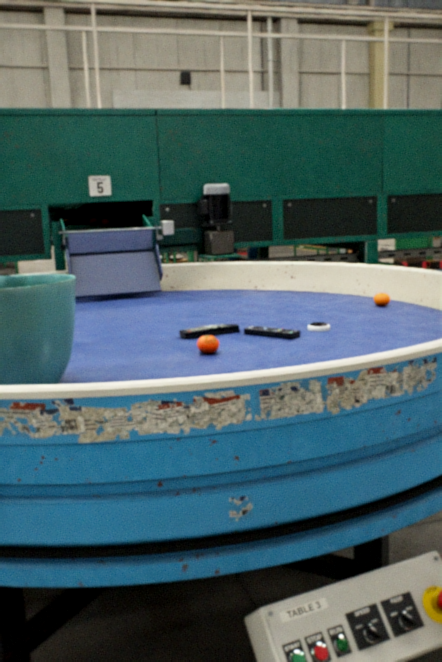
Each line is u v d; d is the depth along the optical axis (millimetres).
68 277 1483
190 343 1840
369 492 1142
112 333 2034
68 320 1383
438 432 1244
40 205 3004
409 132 3479
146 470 1019
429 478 1223
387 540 1811
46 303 1314
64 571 1049
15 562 1066
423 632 1118
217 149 3196
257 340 1844
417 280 2382
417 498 1233
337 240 3467
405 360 1134
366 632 1080
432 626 1129
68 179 3020
